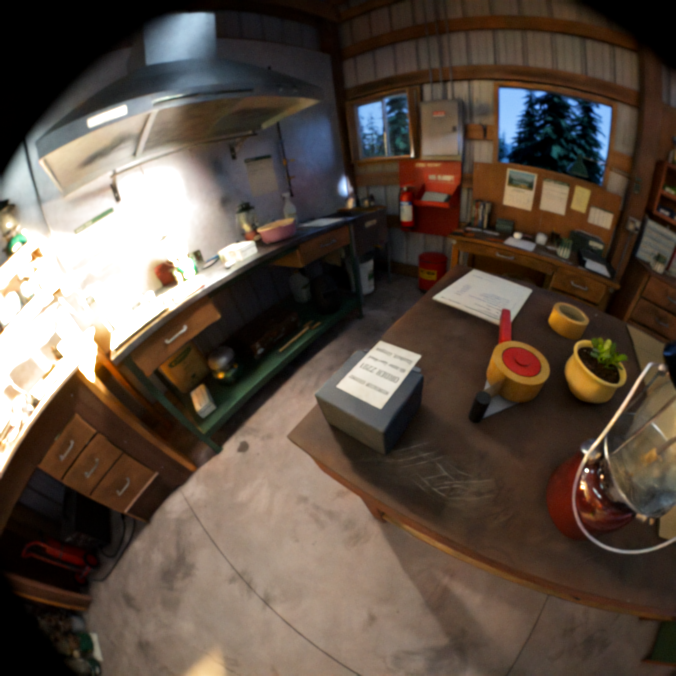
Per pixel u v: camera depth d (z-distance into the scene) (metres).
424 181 1.792
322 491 1.120
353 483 0.310
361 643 0.603
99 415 0.616
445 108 1.112
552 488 0.253
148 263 0.992
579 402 0.357
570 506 0.205
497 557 0.221
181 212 1.023
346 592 0.774
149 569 0.704
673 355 0.096
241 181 1.253
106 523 0.792
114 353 0.624
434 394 0.405
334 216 2.040
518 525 0.243
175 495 1.065
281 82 0.583
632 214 0.878
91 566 0.509
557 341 0.476
